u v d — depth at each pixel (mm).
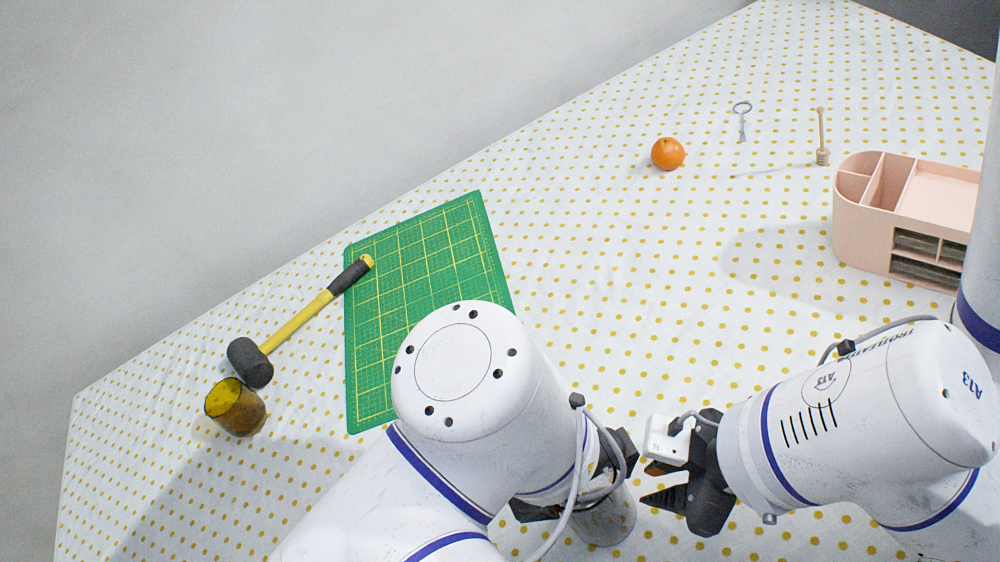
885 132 966
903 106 989
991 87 943
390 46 1210
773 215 940
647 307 914
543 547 375
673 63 1301
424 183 1327
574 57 1372
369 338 1073
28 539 1589
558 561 717
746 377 785
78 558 975
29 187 1086
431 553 372
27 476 1465
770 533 652
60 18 949
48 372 1325
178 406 1142
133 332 1356
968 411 347
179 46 1060
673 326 876
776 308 834
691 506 528
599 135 1224
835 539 621
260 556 860
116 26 996
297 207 1339
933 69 1020
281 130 1227
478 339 404
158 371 1237
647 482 743
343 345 1089
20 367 1288
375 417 955
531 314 985
